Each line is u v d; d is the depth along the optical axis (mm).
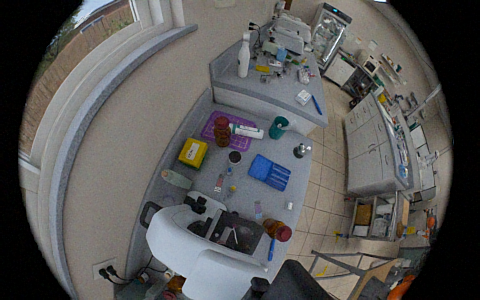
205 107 602
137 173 319
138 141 288
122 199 264
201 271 113
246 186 510
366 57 1074
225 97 651
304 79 577
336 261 618
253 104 627
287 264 83
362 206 926
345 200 1223
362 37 857
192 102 501
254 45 740
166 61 251
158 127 357
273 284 76
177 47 253
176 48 252
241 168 535
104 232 179
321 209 1214
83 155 120
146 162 352
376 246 901
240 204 484
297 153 551
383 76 1202
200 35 300
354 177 1137
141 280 268
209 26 302
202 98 535
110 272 135
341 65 1619
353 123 1364
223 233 280
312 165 1402
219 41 428
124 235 271
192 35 269
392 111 777
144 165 345
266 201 493
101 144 166
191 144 481
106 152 185
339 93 2091
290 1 785
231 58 606
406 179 455
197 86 477
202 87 521
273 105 579
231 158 510
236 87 554
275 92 550
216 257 129
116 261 201
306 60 764
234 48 567
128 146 255
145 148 328
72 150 81
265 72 609
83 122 94
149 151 352
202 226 299
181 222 220
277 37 689
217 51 466
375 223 630
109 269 141
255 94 554
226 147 563
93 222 144
